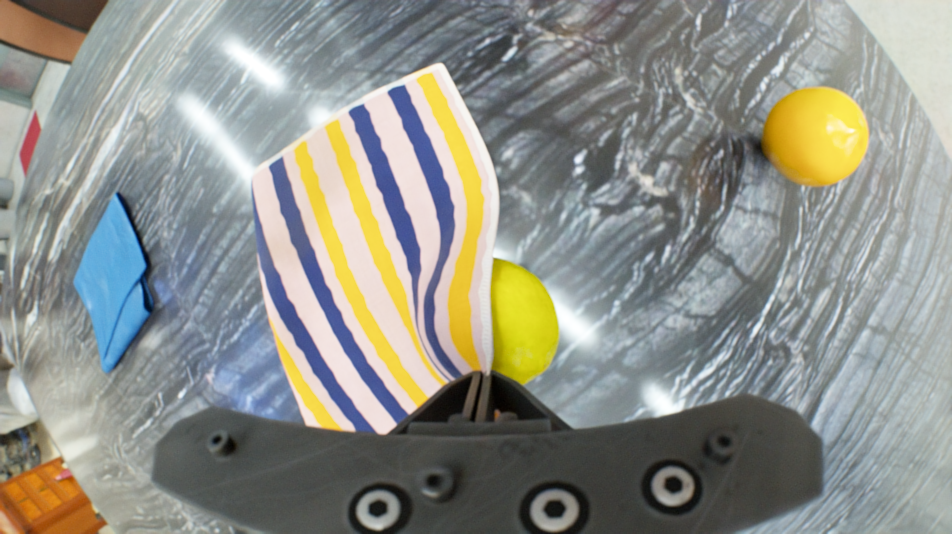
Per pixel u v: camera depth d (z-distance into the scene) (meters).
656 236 0.177
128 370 0.206
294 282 0.181
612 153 0.177
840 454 0.167
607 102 0.176
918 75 0.254
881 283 0.161
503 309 0.120
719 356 0.176
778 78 0.165
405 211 0.182
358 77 0.184
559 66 0.177
